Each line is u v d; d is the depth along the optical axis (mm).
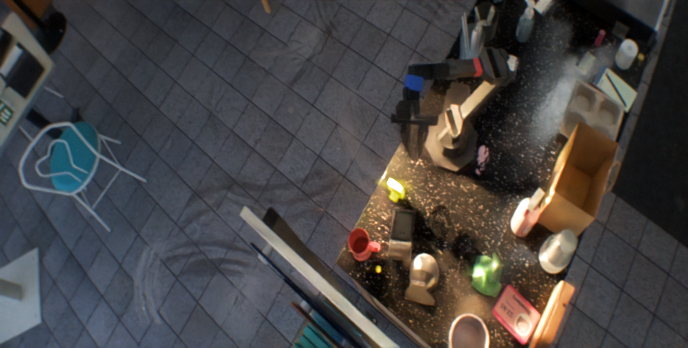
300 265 809
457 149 1712
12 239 3026
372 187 2634
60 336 2722
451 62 1369
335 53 2955
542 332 1446
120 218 2894
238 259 2655
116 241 2848
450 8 2898
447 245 1682
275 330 2490
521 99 1798
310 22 3070
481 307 1593
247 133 2899
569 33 1844
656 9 1691
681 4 2603
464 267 1647
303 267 807
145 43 3309
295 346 1483
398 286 1672
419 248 1699
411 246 1667
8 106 2320
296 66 2981
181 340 2572
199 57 3162
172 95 3108
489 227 1672
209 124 2975
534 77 1815
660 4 1694
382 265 1706
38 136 2074
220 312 2578
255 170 2809
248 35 3135
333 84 2887
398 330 2370
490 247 1650
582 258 2295
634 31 1748
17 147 3278
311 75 2938
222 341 2525
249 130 2903
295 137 2827
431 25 2885
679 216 2245
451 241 1684
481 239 1665
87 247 2878
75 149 2561
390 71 2839
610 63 1770
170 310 2638
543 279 1579
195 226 2772
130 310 2686
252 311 2546
